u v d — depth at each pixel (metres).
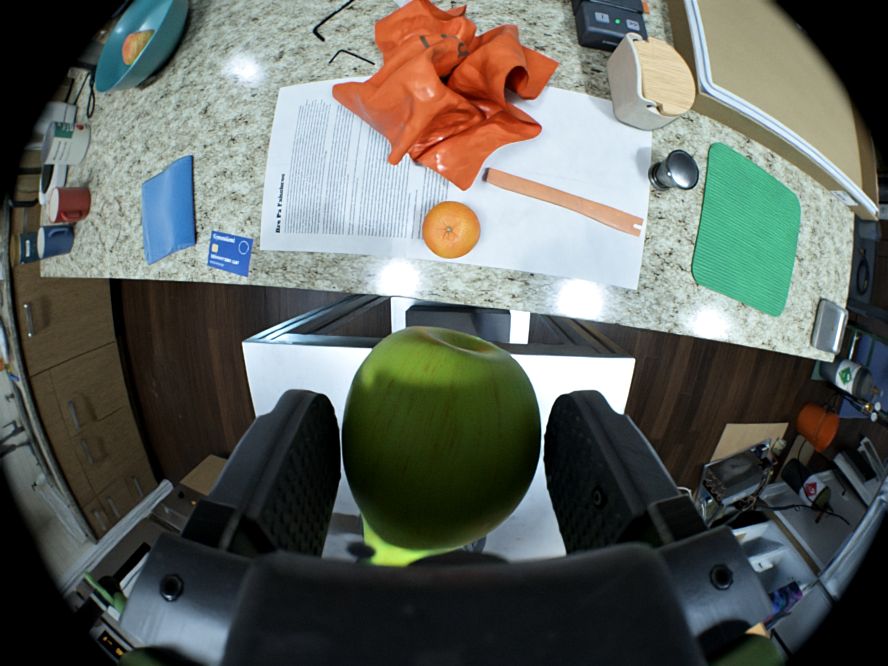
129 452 1.509
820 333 0.336
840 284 0.310
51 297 0.866
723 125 0.286
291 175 0.359
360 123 0.336
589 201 0.336
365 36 0.300
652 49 0.216
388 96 0.252
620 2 0.219
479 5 0.278
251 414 1.556
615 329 1.284
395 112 0.272
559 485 0.089
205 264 0.400
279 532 0.054
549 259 0.365
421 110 0.249
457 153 0.295
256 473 0.055
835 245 0.295
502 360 0.096
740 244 0.326
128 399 1.542
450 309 1.107
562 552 0.447
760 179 0.295
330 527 0.469
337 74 0.318
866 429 1.261
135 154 0.354
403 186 0.355
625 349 1.302
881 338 0.735
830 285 0.316
